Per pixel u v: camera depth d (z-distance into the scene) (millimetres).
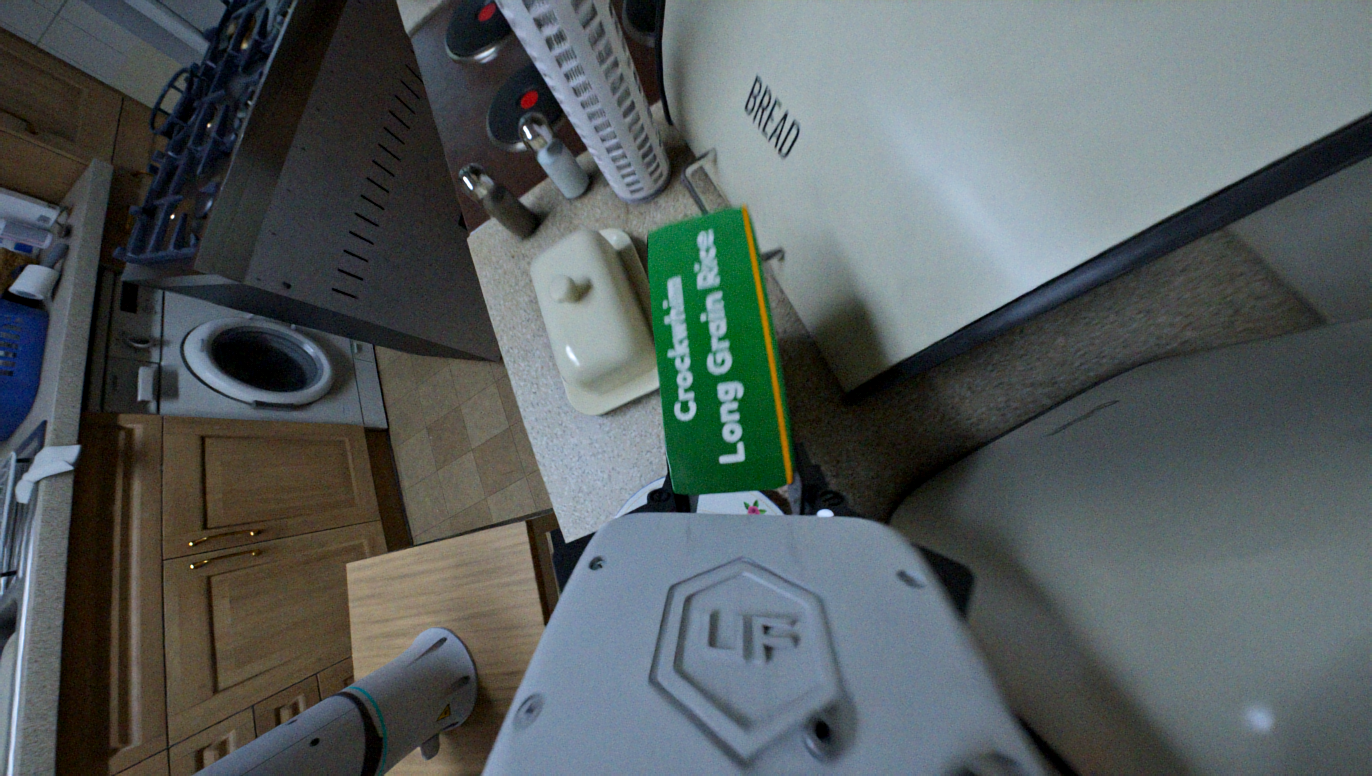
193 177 740
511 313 364
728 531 94
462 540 517
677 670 60
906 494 227
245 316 1249
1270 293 195
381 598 547
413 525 1517
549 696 58
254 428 1134
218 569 910
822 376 266
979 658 58
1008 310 127
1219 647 64
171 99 1273
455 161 445
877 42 143
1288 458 82
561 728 53
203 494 955
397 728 377
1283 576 63
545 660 65
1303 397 97
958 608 85
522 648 462
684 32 239
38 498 706
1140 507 97
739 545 88
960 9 122
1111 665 77
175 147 752
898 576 75
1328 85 77
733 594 75
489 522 1400
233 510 994
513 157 413
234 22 827
